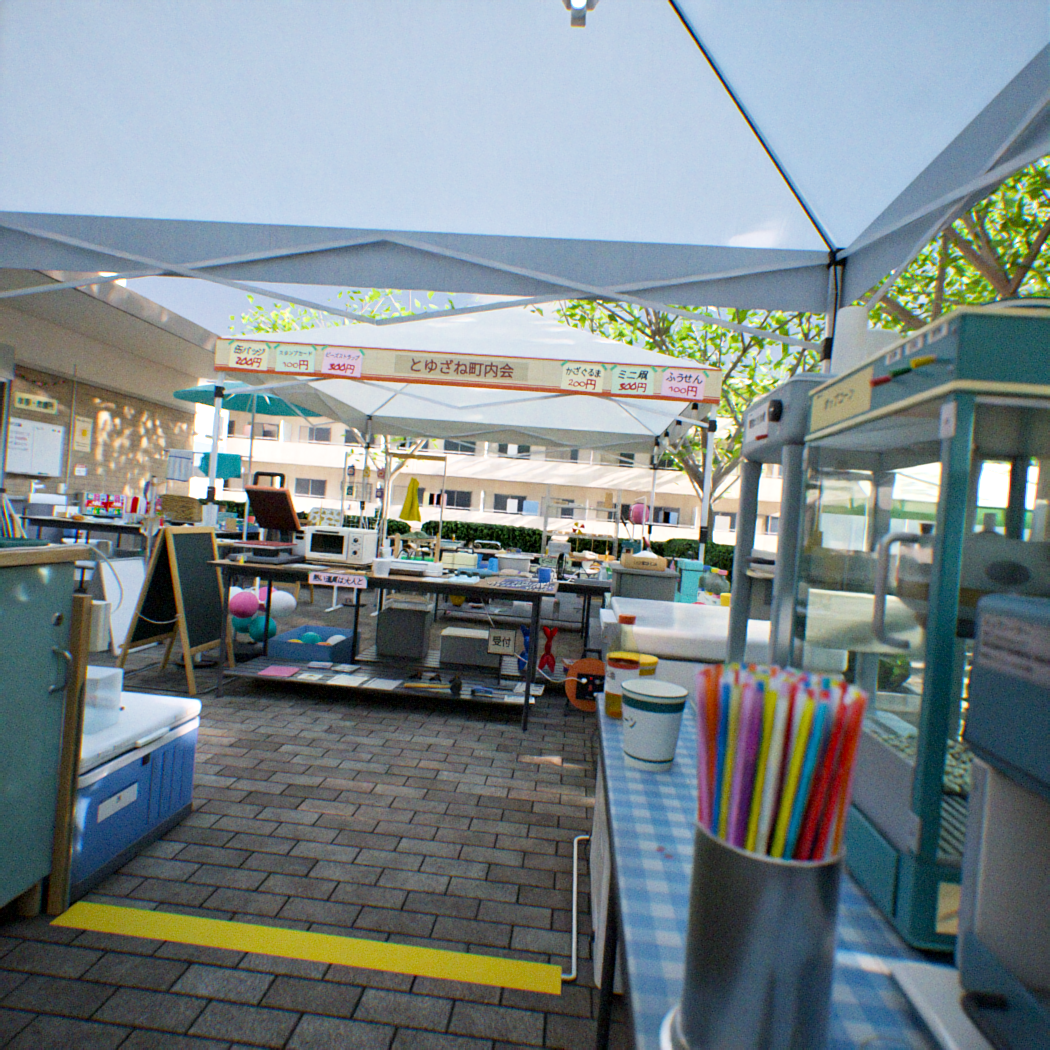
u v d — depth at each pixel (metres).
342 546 4.005
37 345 7.975
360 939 1.682
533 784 2.752
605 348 4.401
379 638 4.367
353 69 1.819
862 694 0.447
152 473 10.297
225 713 3.325
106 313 7.498
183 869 1.929
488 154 2.023
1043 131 1.246
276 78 1.870
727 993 0.438
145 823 2.012
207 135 2.071
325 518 8.720
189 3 1.731
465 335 4.768
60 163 2.242
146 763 1.985
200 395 6.389
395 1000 1.485
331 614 6.496
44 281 6.472
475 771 2.842
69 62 1.919
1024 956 0.525
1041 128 1.252
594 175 2.057
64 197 2.374
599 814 1.823
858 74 1.529
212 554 3.980
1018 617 0.491
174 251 2.410
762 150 1.939
